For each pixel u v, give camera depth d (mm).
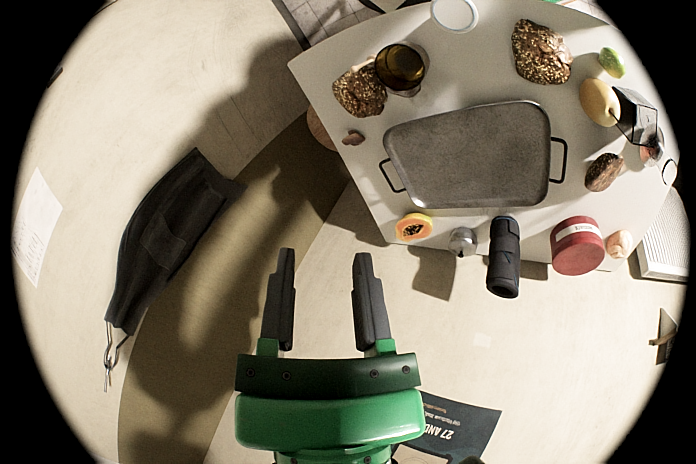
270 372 79
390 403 77
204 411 540
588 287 351
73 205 186
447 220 573
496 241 421
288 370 81
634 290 191
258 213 783
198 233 559
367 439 63
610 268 296
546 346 357
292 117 842
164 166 448
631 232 176
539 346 371
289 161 875
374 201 653
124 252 350
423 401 444
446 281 644
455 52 214
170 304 499
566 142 213
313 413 69
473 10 81
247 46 550
